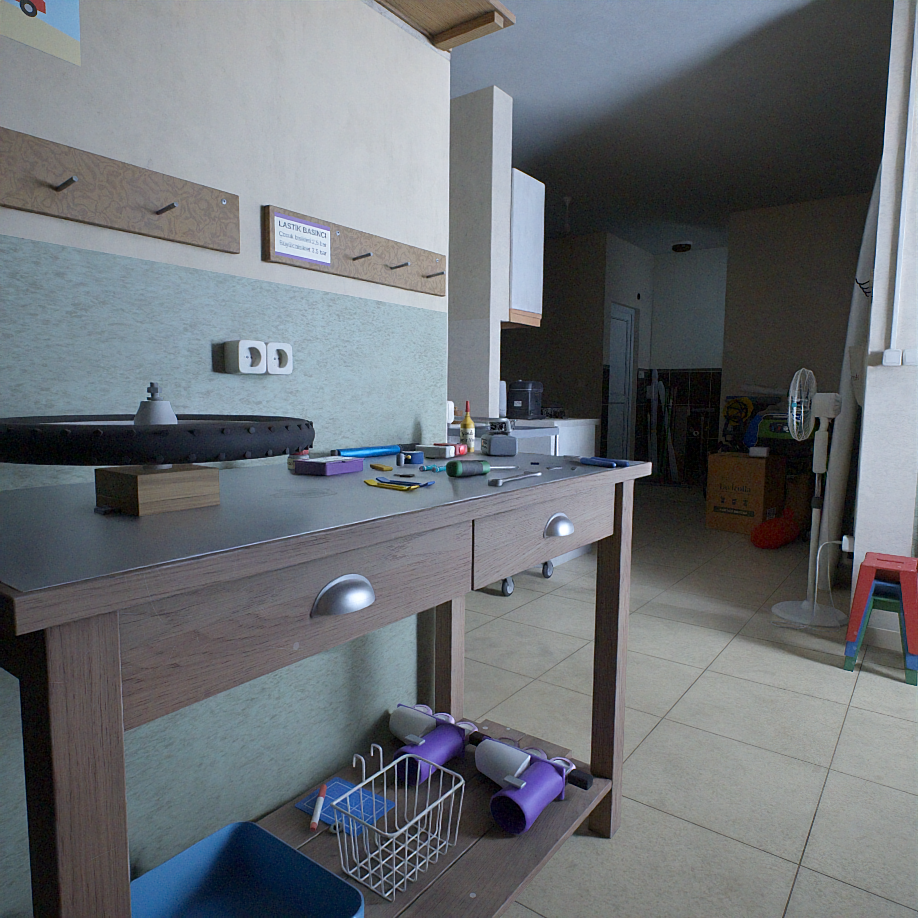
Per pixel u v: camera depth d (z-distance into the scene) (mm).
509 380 7797
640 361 7963
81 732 549
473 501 940
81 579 522
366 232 1563
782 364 6027
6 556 591
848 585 3685
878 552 2753
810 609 3123
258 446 741
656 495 6977
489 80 3640
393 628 1741
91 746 557
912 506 2671
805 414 2990
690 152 4679
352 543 749
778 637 2873
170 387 1194
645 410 8192
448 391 4045
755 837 1564
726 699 2278
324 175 1448
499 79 3627
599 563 1515
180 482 826
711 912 1335
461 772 1561
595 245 7025
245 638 697
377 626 864
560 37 3196
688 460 8022
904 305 2636
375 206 1581
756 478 4939
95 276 1076
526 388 3962
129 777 1182
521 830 1336
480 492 1009
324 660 1548
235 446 718
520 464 1425
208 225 1213
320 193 1443
